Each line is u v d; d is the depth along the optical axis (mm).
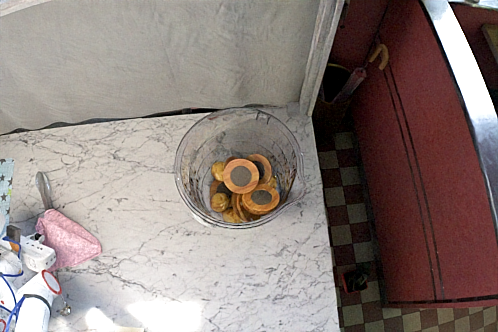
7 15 707
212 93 1171
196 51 968
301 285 1062
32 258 912
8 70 914
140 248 1099
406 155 1336
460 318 1664
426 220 1212
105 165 1192
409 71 1226
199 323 1024
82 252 1068
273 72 1087
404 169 1369
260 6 829
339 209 1880
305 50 990
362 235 1832
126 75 1020
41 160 1199
